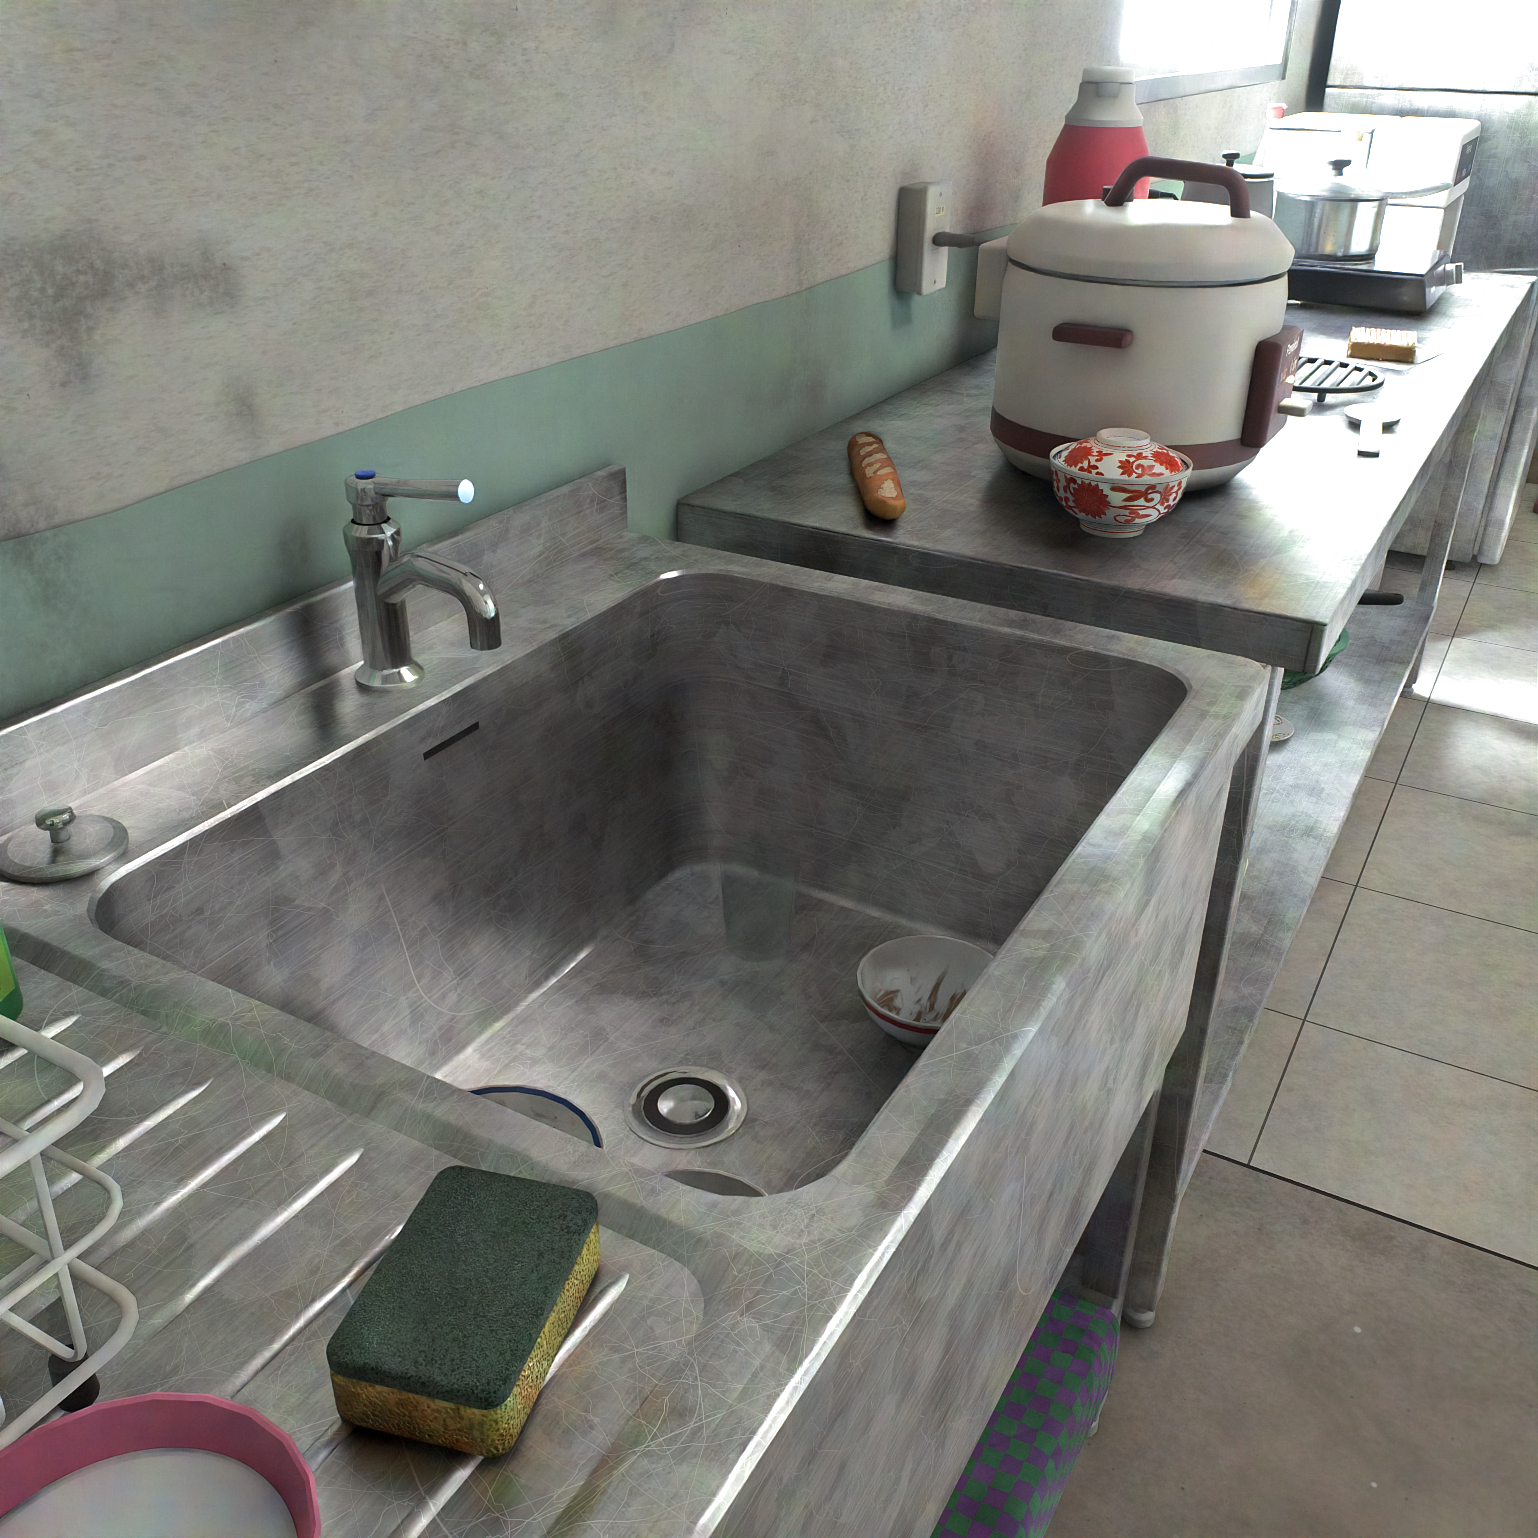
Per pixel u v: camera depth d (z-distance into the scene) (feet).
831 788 4.079
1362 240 7.527
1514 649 10.428
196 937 2.772
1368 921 7.309
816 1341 1.689
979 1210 2.267
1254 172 6.520
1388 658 8.605
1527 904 7.464
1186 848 3.140
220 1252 1.833
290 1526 1.380
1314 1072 6.272
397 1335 1.585
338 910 3.100
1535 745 9.077
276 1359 1.690
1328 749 7.543
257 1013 2.229
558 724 3.663
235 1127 2.035
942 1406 2.373
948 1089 2.090
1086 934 2.434
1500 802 8.419
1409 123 9.340
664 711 4.095
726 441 4.722
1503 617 10.977
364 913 3.173
